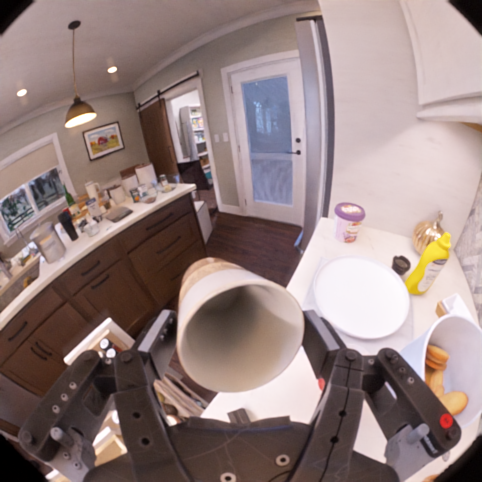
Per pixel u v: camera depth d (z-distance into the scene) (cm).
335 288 41.0
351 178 57.4
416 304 30.8
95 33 58.6
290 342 9.4
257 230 238.5
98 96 203.0
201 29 120.5
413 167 40.9
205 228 225.1
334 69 38.6
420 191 42.7
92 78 143.0
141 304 118.6
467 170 26.0
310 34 35.9
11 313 34.8
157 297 130.1
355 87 38.8
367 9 16.1
